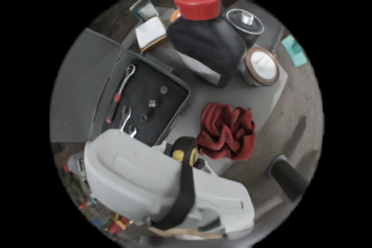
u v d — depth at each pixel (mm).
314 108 629
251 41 145
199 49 107
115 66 239
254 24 109
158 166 94
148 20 241
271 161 903
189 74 268
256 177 962
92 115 277
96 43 145
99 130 329
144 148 106
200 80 265
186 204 56
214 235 321
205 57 117
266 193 942
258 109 240
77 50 108
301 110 727
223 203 86
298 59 602
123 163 75
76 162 292
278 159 857
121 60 240
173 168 103
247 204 89
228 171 1027
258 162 943
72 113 196
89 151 51
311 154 690
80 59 134
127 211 51
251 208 83
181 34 99
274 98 224
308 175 700
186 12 54
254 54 160
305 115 709
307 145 722
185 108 282
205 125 246
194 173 111
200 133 282
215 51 97
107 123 317
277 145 870
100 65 205
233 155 235
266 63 156
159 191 71
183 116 286
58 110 137
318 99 570
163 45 271
